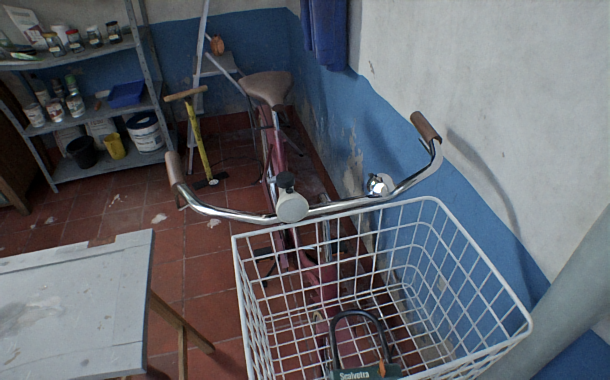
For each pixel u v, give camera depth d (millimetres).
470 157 720
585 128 435
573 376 529
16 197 1929
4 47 1813
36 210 2068
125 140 2463
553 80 469
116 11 1941
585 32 414
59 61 1690
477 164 702
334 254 1180
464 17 632
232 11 2145
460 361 366
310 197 2060
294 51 2228
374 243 1425
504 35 543
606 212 346
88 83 2176
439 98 786
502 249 673
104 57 2101
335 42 1207
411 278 1134
